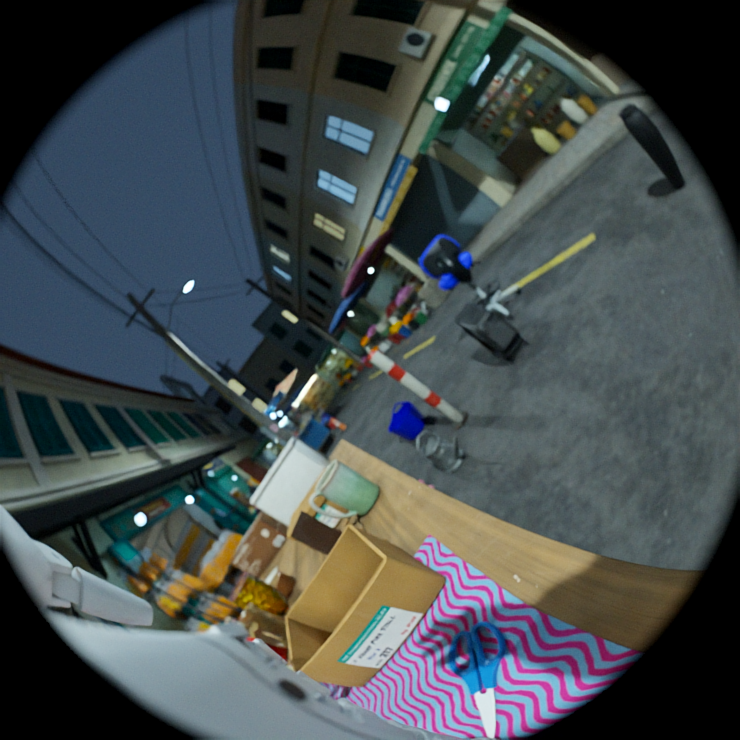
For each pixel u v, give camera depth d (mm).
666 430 346
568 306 1252
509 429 1256
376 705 80
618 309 790
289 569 599
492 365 1863
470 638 108
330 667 122
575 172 1599
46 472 1251
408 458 2213
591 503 534
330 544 428
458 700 52
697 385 236
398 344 7236
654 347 505
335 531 463
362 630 150
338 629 145
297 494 811
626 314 724
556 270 1569
